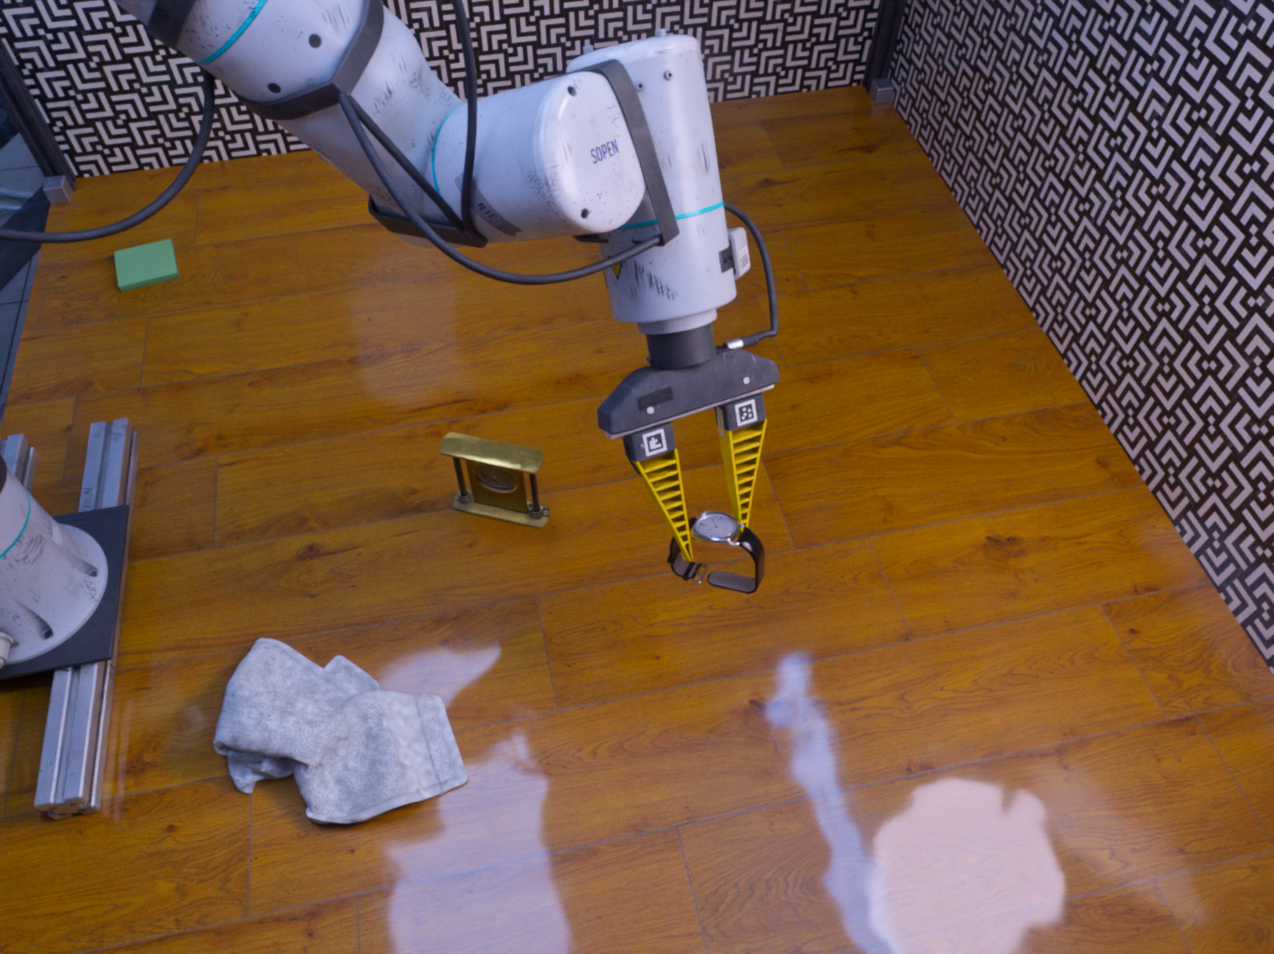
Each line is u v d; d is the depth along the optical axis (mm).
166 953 795
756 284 1283
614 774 886
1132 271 1050
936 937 804
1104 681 943
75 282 1280
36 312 1246
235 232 1343
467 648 962
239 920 810
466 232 669
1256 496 931
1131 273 1052
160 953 795
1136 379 1073
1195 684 941
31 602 878
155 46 1290
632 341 1218
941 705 927
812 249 1325
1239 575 970
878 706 926
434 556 1026
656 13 1399
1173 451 1034
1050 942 802
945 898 823
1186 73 929
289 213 1368
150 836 851
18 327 2401
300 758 841
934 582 1009
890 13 1445
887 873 835
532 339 1220
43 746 858
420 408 1150
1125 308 1072
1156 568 1020
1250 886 829
